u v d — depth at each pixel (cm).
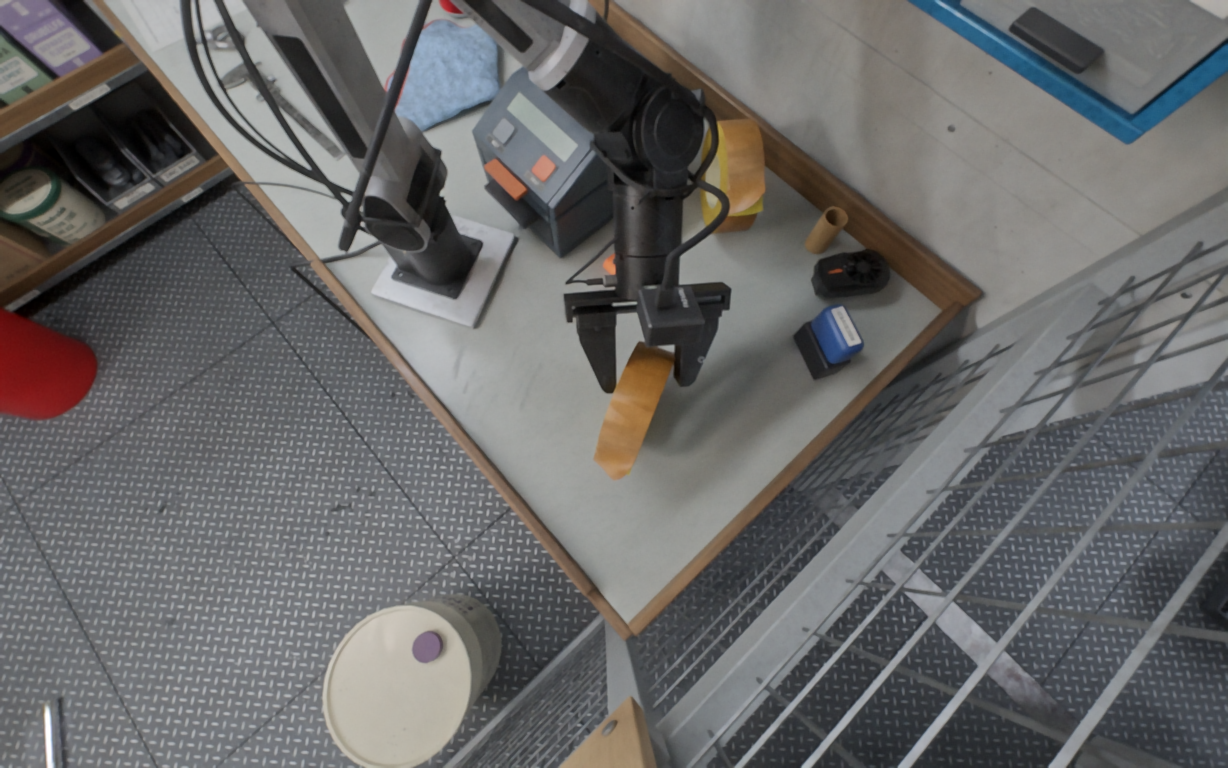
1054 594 133.4
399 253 57.8
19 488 143.8
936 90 48.0
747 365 59.8
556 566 136.4
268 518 140.8
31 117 124.3
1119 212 43.4
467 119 71.2
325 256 64.7
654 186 37.1
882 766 122.2
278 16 31.2
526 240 65.2
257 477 144.2
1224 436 145.8
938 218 56.5
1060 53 25.4
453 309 61.1
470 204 66.9
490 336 61.2
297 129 70.9
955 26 29.6
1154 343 47.5
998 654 20.3
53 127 154.3
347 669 97.8
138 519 140.9
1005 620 131.6
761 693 35.5
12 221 150.1
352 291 63.2
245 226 169.6
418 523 140.1
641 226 39.0
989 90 44.8
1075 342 40.4
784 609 37.6
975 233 54.3
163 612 133.7
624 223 39.7
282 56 34.0
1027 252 51.5
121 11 78.0
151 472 144.9
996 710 18.6
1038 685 127.1
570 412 58.3
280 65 74.5
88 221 153.1
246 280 163.4
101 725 125.9
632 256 40.8
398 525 139.9
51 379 141.4
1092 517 139.2
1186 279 42.7
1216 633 14.9
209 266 165.0
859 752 123.1
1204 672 127.7
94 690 128.3
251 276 163.8
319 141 69.7
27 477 144.7
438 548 138.0
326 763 123.2
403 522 140.2
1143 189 41.1
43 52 120.5
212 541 139.0
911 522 36.3
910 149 53.7
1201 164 37.6
